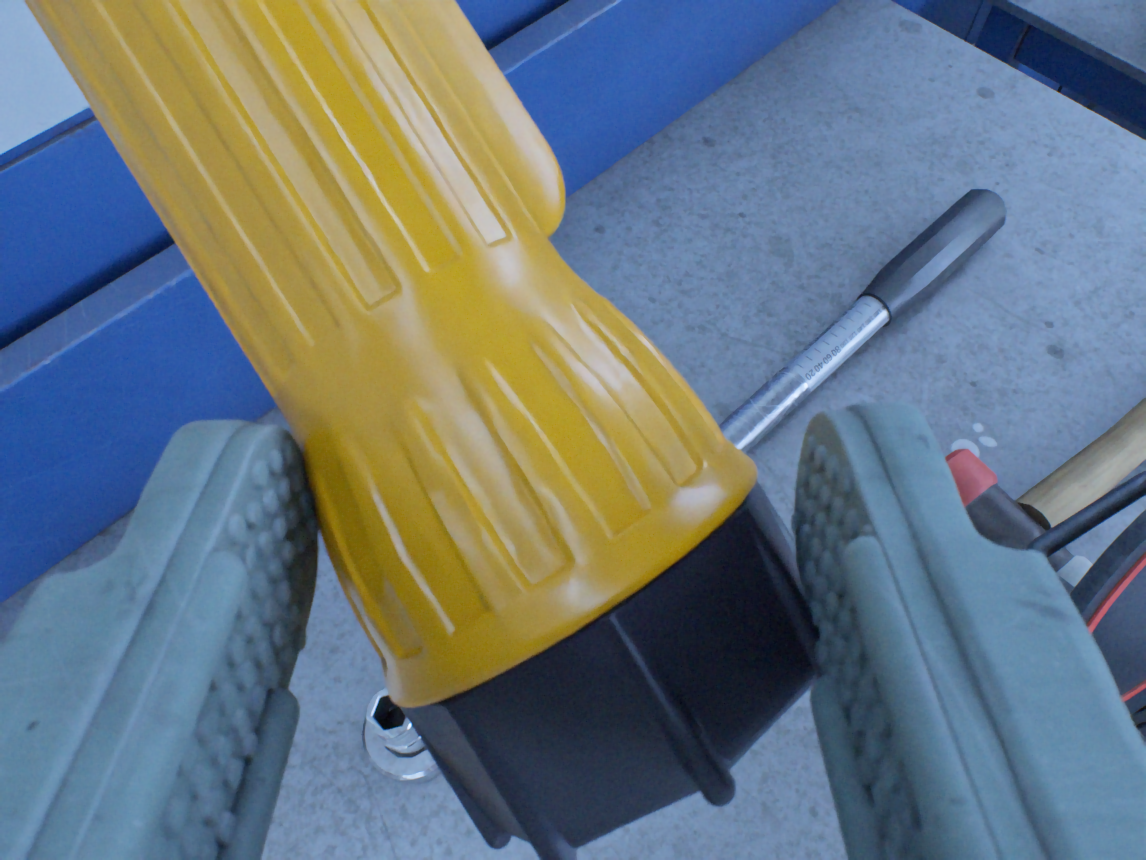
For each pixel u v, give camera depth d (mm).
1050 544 308
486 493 95
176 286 387
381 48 106
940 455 90
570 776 97
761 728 98
